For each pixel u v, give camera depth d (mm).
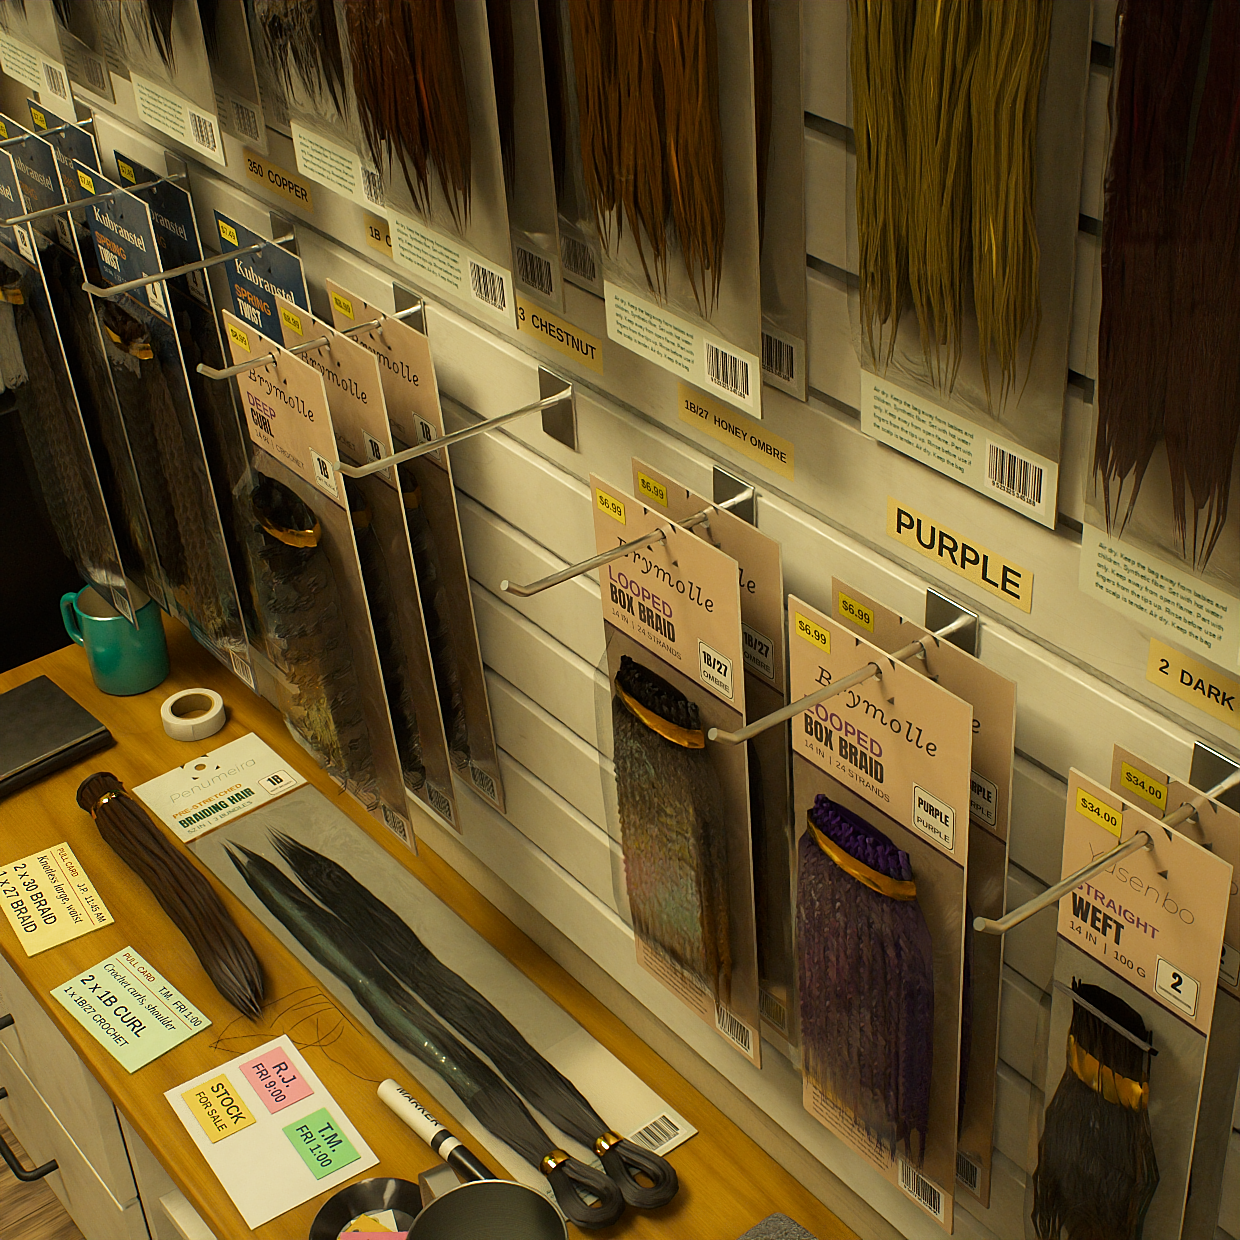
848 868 1058
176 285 1639
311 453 1333
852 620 1052
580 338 1208
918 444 982
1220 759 903
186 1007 1614
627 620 1187
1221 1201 1029
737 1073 1415
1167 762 936
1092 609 937
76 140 1686
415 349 1328
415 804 1764
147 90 1410
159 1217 1732
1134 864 898
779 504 1114
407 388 1364
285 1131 1501
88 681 2005
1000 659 1005
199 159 1558
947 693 959
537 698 1443
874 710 1015
